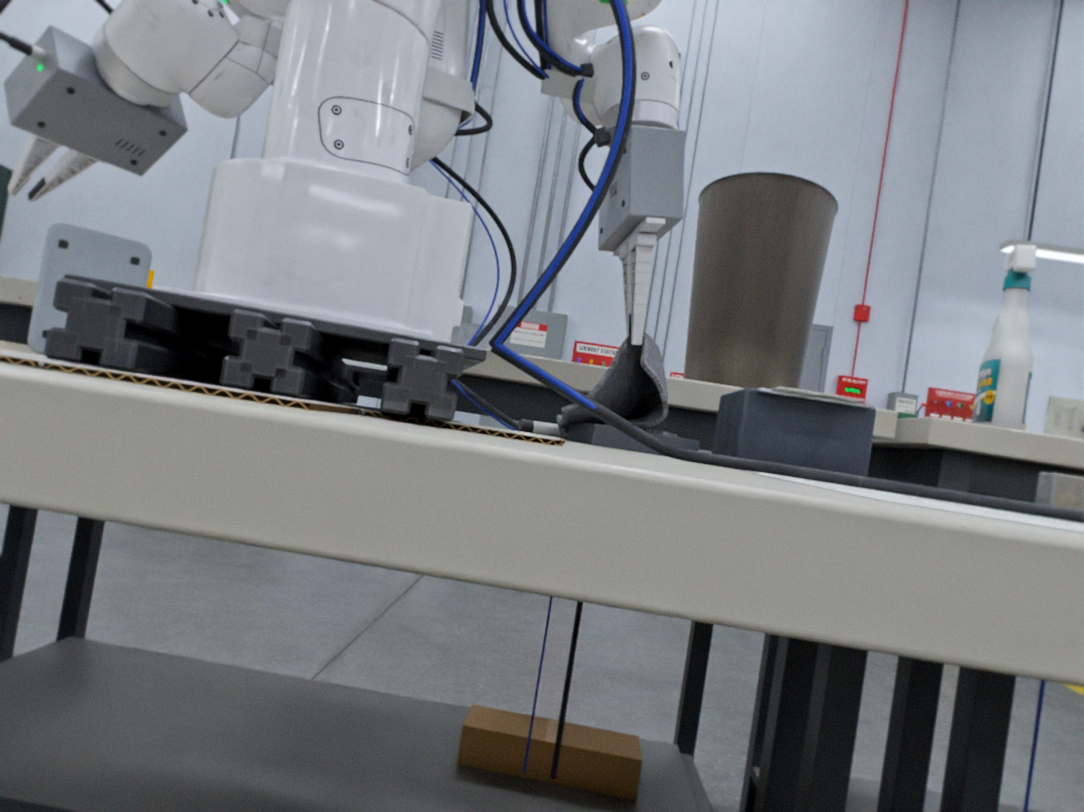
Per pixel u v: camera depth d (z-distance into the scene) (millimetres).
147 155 716
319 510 174
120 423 177
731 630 3370
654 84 665
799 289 967
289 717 1313
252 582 2896
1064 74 6126
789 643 908
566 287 6261
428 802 1100
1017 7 6166
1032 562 166
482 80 6308
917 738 897
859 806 1317
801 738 903
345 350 395
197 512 176
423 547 173
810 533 169
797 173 6203
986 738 759
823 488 291
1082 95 6113
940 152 6152
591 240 6266
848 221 6170
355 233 336
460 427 297
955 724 790
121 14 599
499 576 172
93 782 1014
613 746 1246
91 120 657
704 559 170
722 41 6275
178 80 632
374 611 2759
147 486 177
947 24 6188
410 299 346
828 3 6244
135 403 177
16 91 633
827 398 624
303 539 174
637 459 294
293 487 175
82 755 1079
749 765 1480
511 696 2110
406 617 2747
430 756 1249
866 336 6125
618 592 170
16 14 6592
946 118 6160
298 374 270
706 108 6261
